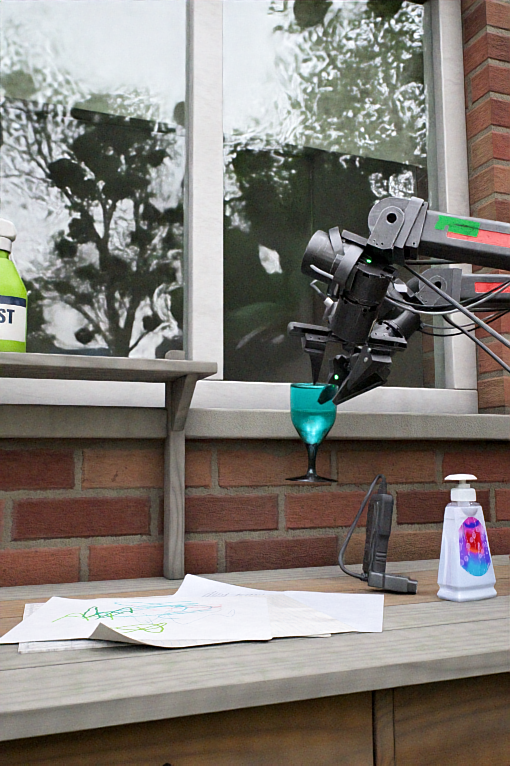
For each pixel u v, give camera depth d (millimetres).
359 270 893
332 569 1177
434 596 936
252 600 893
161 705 553
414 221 884
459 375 1475
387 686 624
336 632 734
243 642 703
